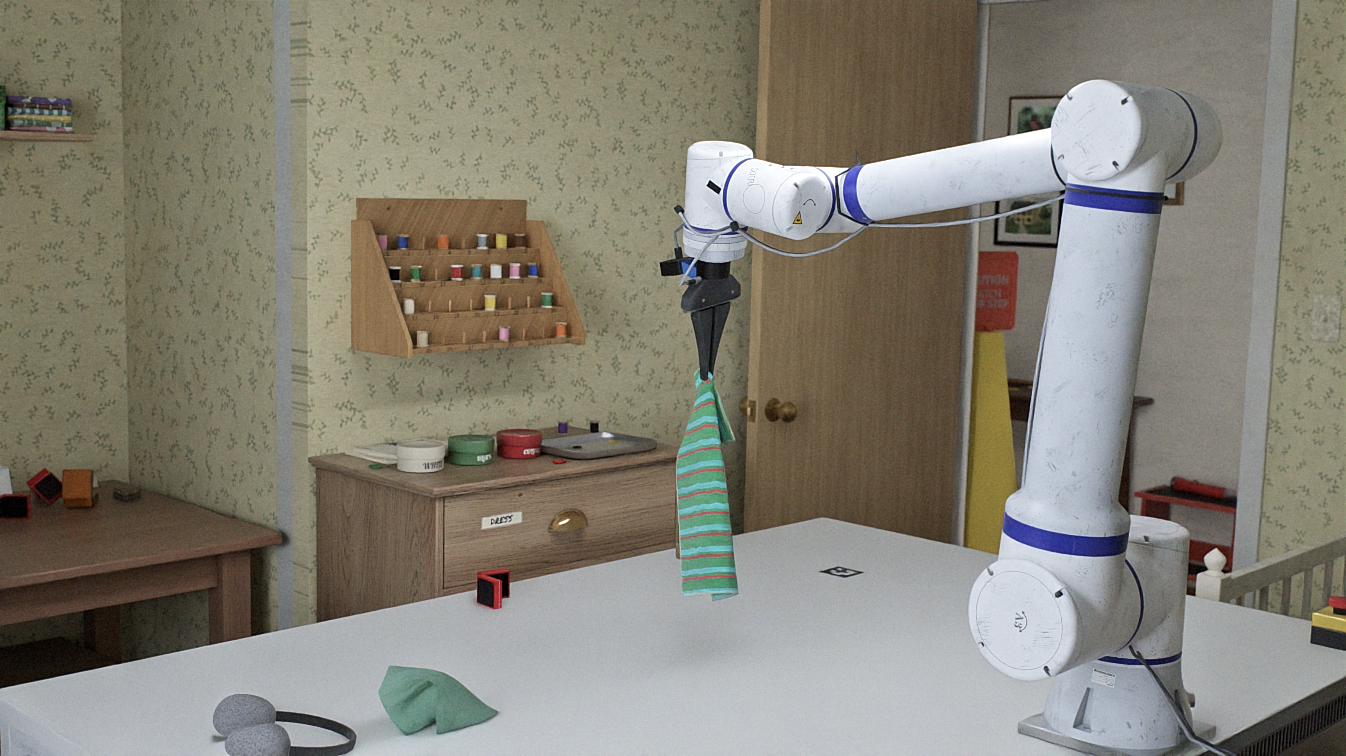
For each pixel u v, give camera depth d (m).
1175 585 2.083
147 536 3.102
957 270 4.483
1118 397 1.907
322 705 2.217
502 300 3.341
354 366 3.209
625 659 2.469
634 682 2.356
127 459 3.707
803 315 4.007
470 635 2.577
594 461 3.165
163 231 3.507
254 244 3.238
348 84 3.126
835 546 3.285
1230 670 2.485
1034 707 2.284
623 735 2.128
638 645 2.545
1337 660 2.551
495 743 2.085
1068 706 2.124
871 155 4.139
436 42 3.269
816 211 2.282
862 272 4.165
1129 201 1.855
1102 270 1.873
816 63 3.938
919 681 2.394
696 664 2.452
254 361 3.271
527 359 3.542
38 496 3.410
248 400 3.300
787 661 2.479
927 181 2.220
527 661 2.445
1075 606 1.908
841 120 4.033
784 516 4.039
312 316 3.124
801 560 3.154
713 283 2.425
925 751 2.094
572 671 2.401
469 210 3.370
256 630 3.346
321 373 3.154
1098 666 2.100
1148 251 1.881
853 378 4.186
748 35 3.954
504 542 3.007
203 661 2.402
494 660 2.446
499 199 3.434
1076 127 1.859
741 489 4.122
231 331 3.328
